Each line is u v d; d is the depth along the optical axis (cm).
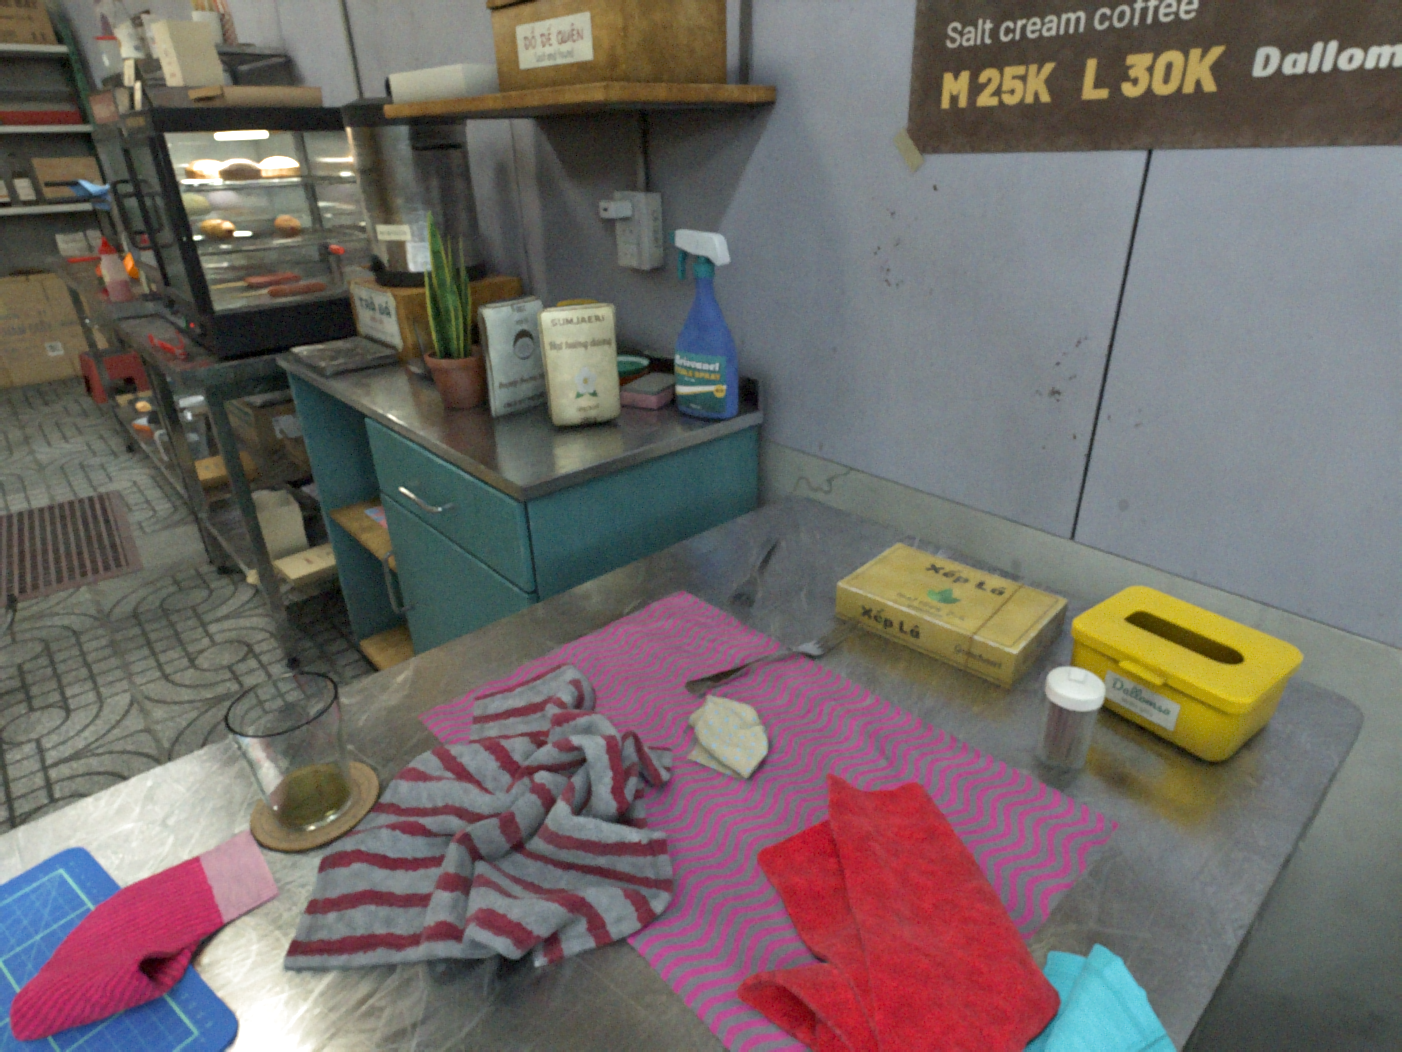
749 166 117.2
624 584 91.1
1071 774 62.8
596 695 73.0
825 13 100.5
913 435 110.5
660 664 77.0
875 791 60.5
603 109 119.7
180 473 243.5
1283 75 69.5
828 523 103.9
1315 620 81.1
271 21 232.9
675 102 100.8
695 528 127.2
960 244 96.7
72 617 230.3
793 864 55.1
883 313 107.9
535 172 157.9
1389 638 76.8
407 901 53.2
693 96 100.7
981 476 104.5
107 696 196.6
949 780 62.4
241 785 63.9
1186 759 63.9
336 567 208.1
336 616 227.2
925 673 74.9
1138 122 78.8
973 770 63.3
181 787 63.9
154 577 250.5
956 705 70.6
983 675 73.7
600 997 47.5
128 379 457.2
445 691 74.2
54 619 229.5
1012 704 70.5
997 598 78.8
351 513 183.3
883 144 100.1
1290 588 81.8
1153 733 66.5
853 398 116.3
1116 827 57.8
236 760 66.5
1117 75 78.9
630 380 138.0
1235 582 85.5
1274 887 53.3
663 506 120.9
